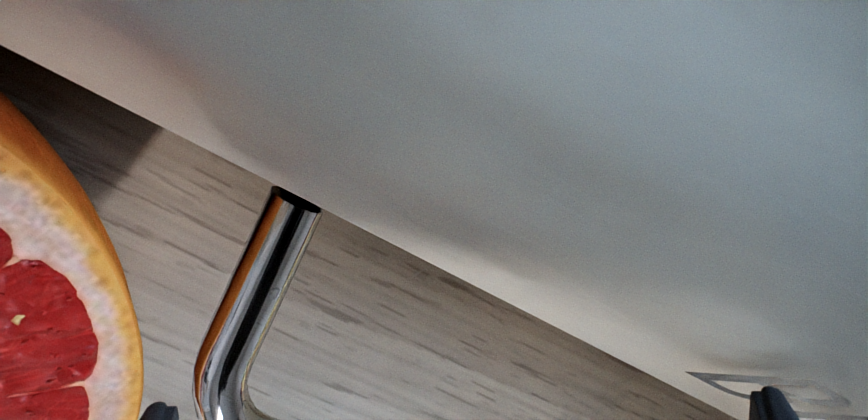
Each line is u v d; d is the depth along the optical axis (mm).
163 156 270
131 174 270
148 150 269
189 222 278
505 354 316
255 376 299
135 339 223
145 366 290
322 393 306
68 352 220
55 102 259
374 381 309
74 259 211
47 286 212
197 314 288
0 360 217
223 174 276
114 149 267
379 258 295
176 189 274
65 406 226
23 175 200
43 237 207
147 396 293
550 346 319
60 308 215
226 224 281
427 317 305
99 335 220
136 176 271
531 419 327
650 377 332
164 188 273
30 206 203
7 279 208
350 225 289
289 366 300
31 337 217
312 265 291
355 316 300
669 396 336
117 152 267
